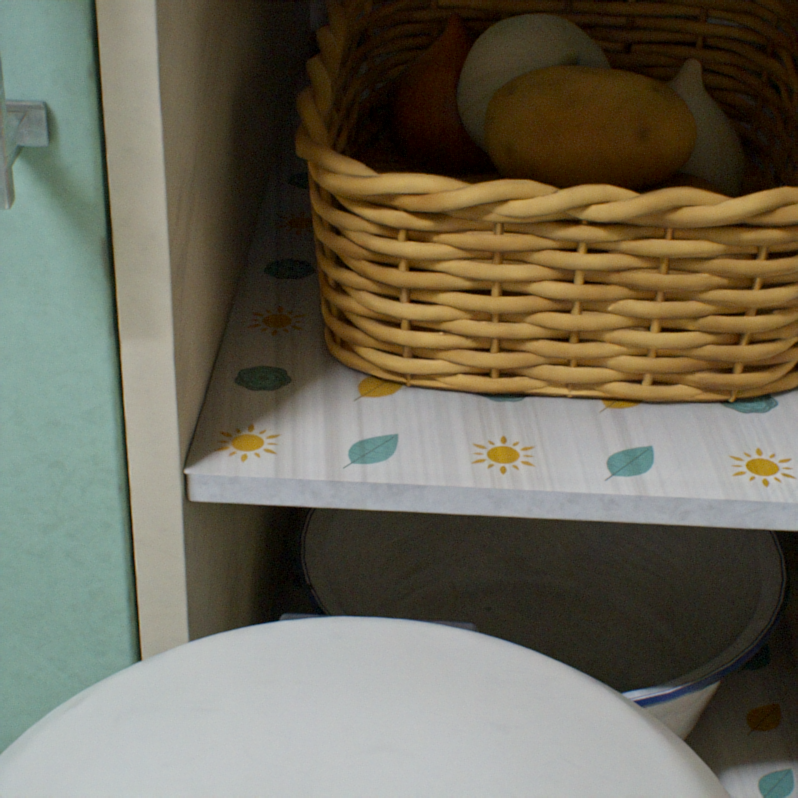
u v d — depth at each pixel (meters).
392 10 0.920
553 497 0.683
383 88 0.930
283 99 0.975
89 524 0.696
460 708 0.550
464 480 0.682
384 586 1.000
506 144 0.761
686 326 0.709
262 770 0.522
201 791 0.515
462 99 0.832
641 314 0.703
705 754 0.925
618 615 1.017
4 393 0.667
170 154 0.627
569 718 0.558
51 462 0.682
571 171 0.755
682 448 0.704
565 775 0.530
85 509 0.692
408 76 0.879
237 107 0.793
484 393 0.737
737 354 0.714
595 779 0.532
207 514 0.758
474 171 0.891
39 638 0.727
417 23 0.932
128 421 0.672
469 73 0.827
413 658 0.579
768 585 0.907
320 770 0.522
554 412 0.725
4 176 0.579
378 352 0.733
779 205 0.676
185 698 0.560
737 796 0.899
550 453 0.699
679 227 0.680
